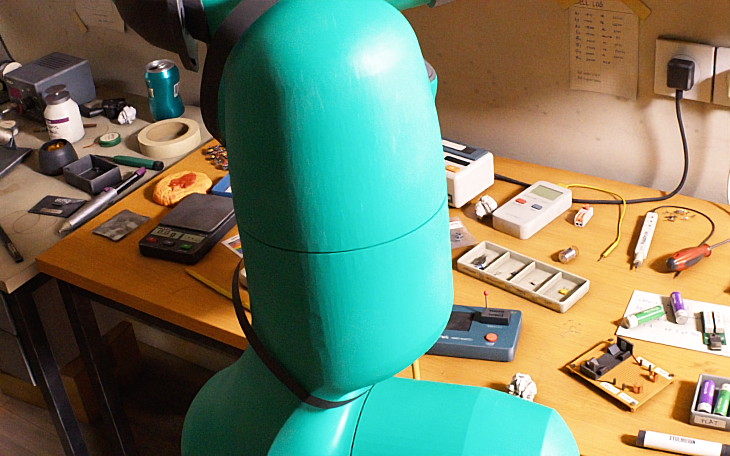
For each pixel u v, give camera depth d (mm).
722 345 1094
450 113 1581
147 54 1923
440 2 513
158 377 2339
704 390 1010
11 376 2258
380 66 429
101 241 1432
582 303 1194
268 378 524
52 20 2044
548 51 1423
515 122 1519
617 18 1333
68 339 1603
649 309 1143
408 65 442
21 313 1461
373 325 481
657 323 1142
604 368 1059
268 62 427
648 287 1208
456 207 1410
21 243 1489
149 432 2170
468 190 1410
